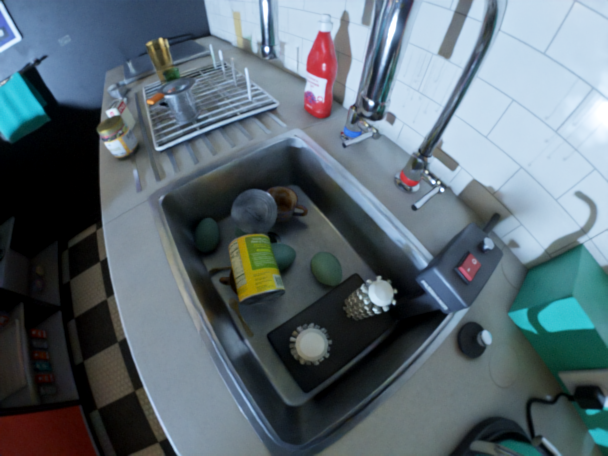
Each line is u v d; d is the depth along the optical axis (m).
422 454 0.170
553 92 0.162
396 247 0.349
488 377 0.212
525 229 0.278
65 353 0.799
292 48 0.548
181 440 0.177
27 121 0.616
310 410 0.278
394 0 0.083
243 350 0.328
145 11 0.690
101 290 1.105
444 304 0.241
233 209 0.347
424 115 0.355
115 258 0.293
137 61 0.747
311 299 0.428
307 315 0.380
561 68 0.140
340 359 0.339
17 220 0.865
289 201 0.519
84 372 0.837
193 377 0.219
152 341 0.236
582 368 0.149
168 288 0.275
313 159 0.441
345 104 0.515
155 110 0.520
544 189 0.227
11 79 0.461
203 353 0.235
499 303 0.266
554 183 0.210
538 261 0.272
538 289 0.229
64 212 1.124
